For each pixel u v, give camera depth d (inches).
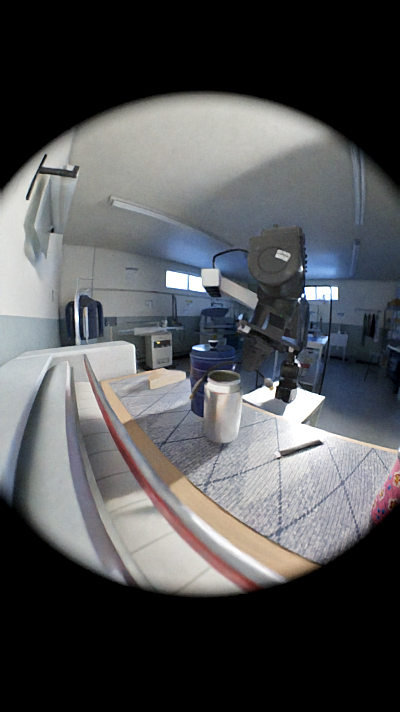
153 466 7.84
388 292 112.70
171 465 8.06
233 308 236.69
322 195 43.65
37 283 30.38
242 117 18.21
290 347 7.54
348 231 62.70
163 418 12.89
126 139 24.04
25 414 4.53
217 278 7.97
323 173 31.66
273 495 5.70
